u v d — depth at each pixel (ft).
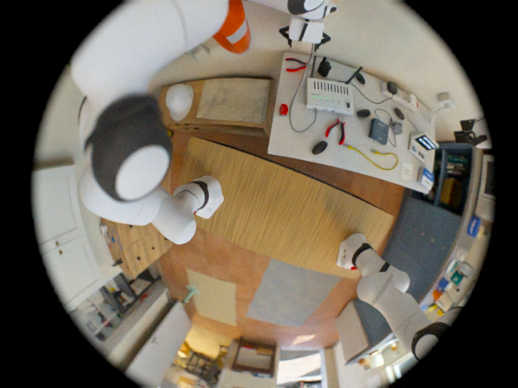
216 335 6.950
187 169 2.343
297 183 2.162
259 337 6.315
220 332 6.726
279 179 2.185
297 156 1.870
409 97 1.258
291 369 7.879
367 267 1.493
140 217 0.724
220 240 5.087
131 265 2.919
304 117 1.766
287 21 1.000
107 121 0.213
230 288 5.525
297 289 5.121
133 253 3.075
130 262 2.897
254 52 1.778
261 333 6.162
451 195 1.973
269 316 5.676
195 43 0.332
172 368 12.033
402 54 0.763
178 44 0.271
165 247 4.771
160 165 0.423
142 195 0.428
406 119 1.496
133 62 0.201
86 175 0.348
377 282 1.063
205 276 5.578
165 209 1.150
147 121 0.320
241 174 2.242
